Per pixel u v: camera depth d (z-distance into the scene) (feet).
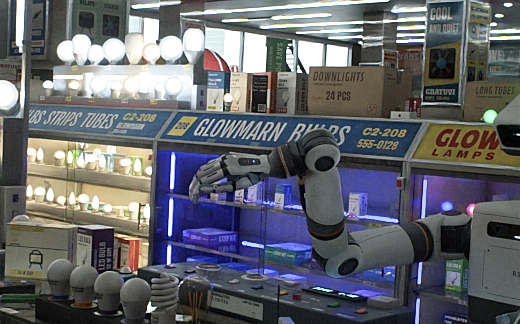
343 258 5.773
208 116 12.127
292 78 11.736
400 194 9.551
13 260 7.191
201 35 13.304
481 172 8.869
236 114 11.802
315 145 5.100
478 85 10.013
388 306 5.515
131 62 14.375
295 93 11.704
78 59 15.373
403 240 6.097
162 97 13.506
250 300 5.746
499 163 8.777
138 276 6.554
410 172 9.460
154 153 12.434
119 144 12.998
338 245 5.670
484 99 9.951
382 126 10.084
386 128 10.024
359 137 10.163
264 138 11.108
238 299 5.822
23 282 6.786
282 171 5.142
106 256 7.510
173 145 12.153
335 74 11.070
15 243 7.180
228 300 5.888
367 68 10.813
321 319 5.330
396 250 6.057
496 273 5.991
